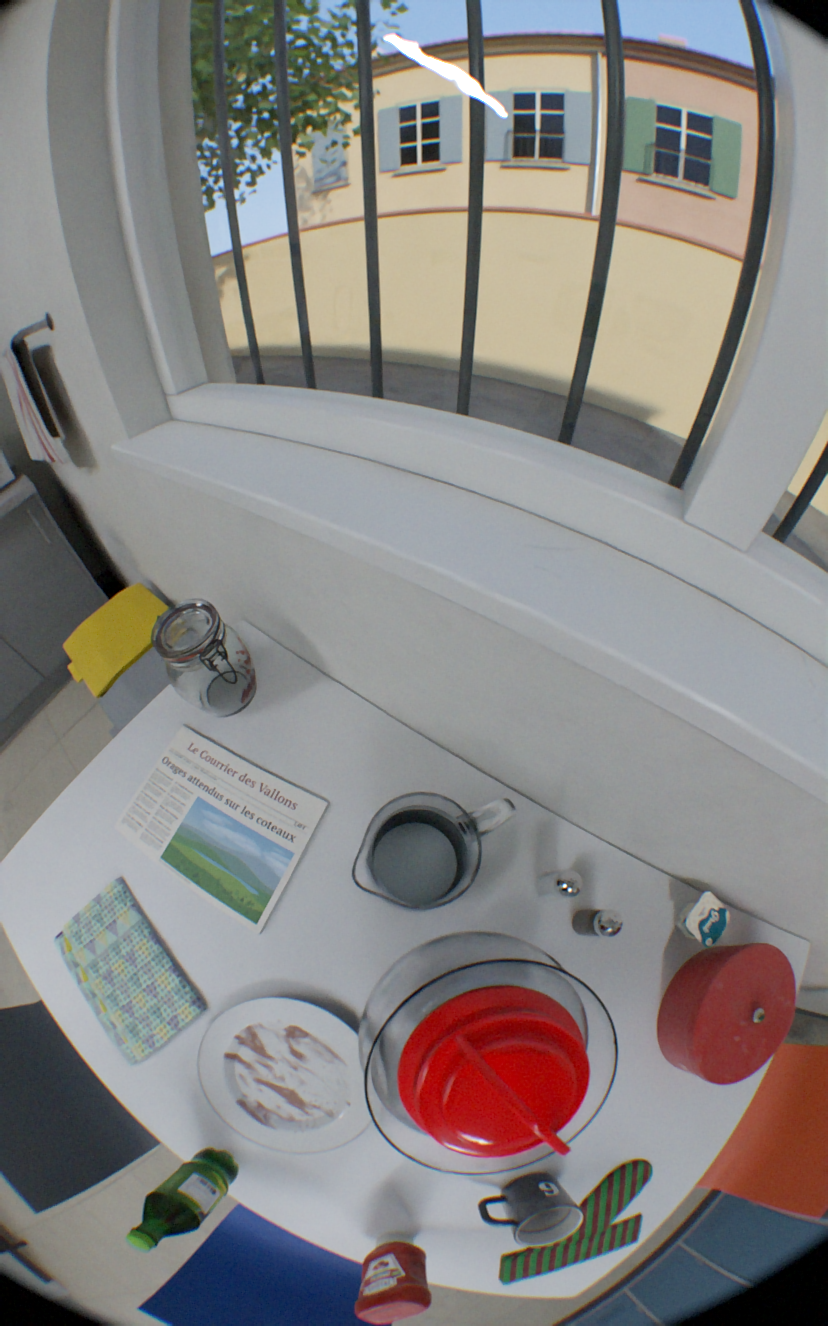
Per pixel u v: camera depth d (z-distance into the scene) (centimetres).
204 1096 23.6
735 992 22.4
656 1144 14.0
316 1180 16.4
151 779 51.2
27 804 111.2
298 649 65.3
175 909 40.1
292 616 56.8
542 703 34.4
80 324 35.5
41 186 15.4
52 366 51.8
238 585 62.6
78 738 132.2
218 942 37.9
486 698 39.7
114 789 50.5
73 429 67.8
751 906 32.7
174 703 60.9
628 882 40.9
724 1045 18.2
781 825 22.5
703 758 25.2
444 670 41.1
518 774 47.3
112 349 40.2
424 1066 14.7
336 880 43.9
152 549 85.9
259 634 70.4
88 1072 32.3
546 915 39.7
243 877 43.0
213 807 49.0
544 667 31.0
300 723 58.6
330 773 53.4
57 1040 34.7
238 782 51.5
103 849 44.3
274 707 60.5
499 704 39.0
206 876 42.7
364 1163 18.8
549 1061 13.4
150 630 97.1
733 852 29.2
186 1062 26.5
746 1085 15.3
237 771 52.6
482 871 44.1
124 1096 20.7
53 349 46.3
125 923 37.1
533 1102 11.6
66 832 45.1
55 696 145.2
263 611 63.4
